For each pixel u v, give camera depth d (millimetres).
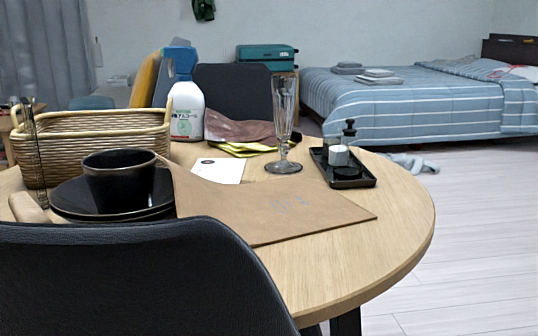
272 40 4454
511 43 4359
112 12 4128
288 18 4414
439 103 3296
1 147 3000
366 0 4490
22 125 814
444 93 3309
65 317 354
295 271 535
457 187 2770
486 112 3388
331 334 1214
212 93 1452
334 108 3217
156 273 342
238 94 1458
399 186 794
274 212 683
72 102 2859
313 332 810
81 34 4023
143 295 347
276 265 548
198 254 347
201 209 604
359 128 3253
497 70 3935
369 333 1514
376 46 4653
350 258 563
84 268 335
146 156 659
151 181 622
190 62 1025
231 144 999
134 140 784
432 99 3283
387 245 594
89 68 4109
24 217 564
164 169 712
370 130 3265
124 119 947
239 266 366
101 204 605
